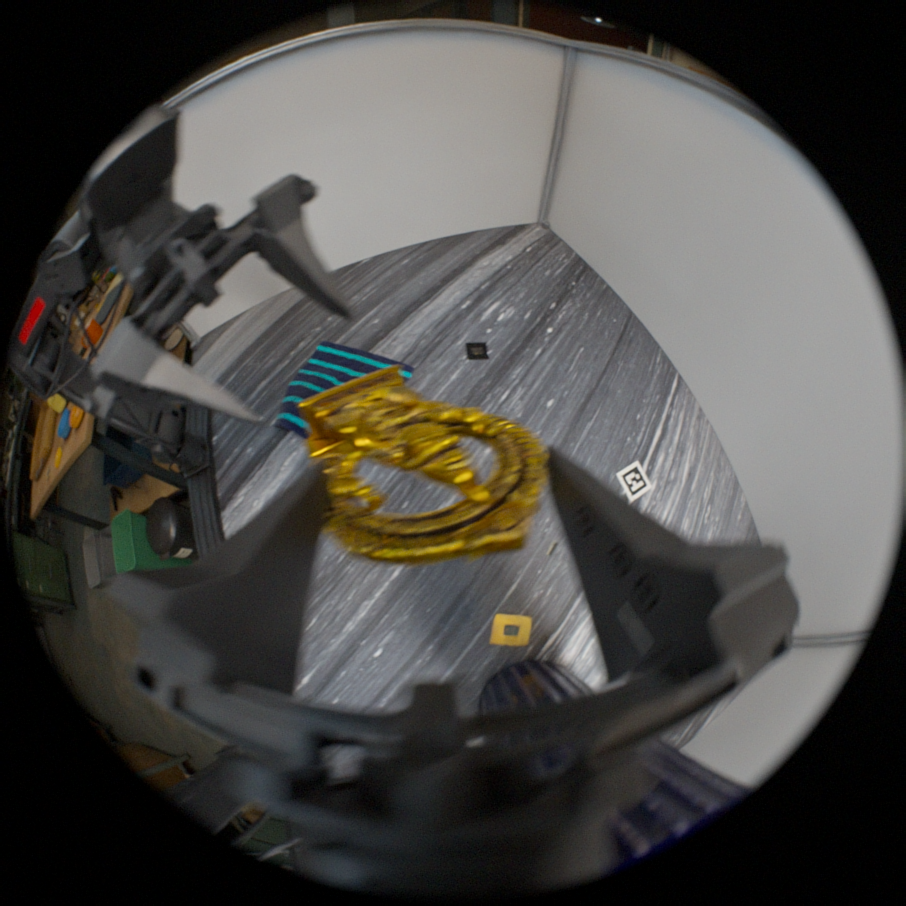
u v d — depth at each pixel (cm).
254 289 56.7
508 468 12.2
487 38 17.7
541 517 43.7
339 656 36.4
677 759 7.8
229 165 28.1
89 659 63.8
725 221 26.0
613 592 7.0
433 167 48.0
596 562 7.8
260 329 57.4
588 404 50.2
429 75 26.1
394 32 13.9
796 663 20.2
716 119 12.1
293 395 47.4
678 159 25.6
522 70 26.4
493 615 38.9
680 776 6.0
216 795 7.4
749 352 34.3
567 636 37.4
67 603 69.2
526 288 60.1
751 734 15.3
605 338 55.5
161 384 8.8
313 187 12.6
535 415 49.4
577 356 53.7
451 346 54.2
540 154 49.8
